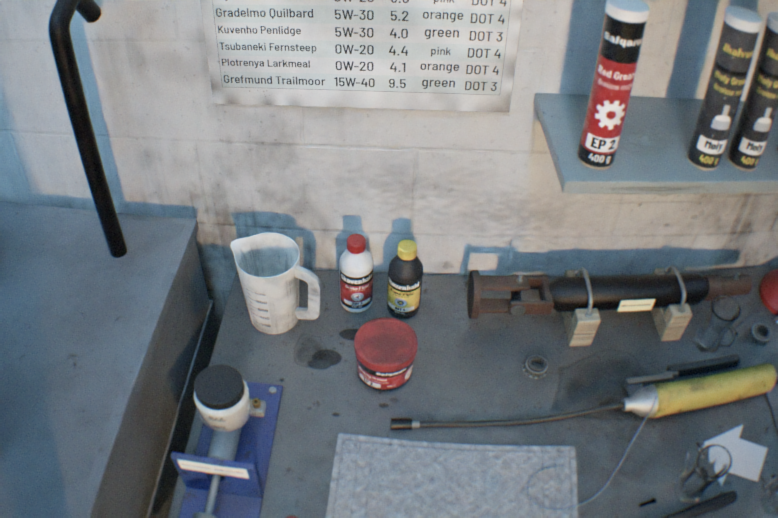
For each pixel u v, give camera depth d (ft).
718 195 3.557
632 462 2.700
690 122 3.005
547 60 3.198
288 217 3.916
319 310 3.505
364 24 3.163
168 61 3.403
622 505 2.481
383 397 3.224
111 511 2.324
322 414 3.135
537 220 3.764
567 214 3.722
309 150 3.631
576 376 3.252
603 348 3.406
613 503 2.503
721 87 2.441
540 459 2.796
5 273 3.294
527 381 3.258
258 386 3.266
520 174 3.592
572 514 2.481
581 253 3.884
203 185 3.844
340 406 3.179
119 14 3.275
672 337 3.371
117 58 3.421
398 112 3.445
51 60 3.466
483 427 3.019
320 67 3.313
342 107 3.460
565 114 3.100
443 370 3.366
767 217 3.623
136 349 2.890
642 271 3.939
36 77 3.539
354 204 3.813
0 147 3.862
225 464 2.499
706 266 3.886
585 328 3.350
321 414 3.135
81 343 2.899
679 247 3.805
